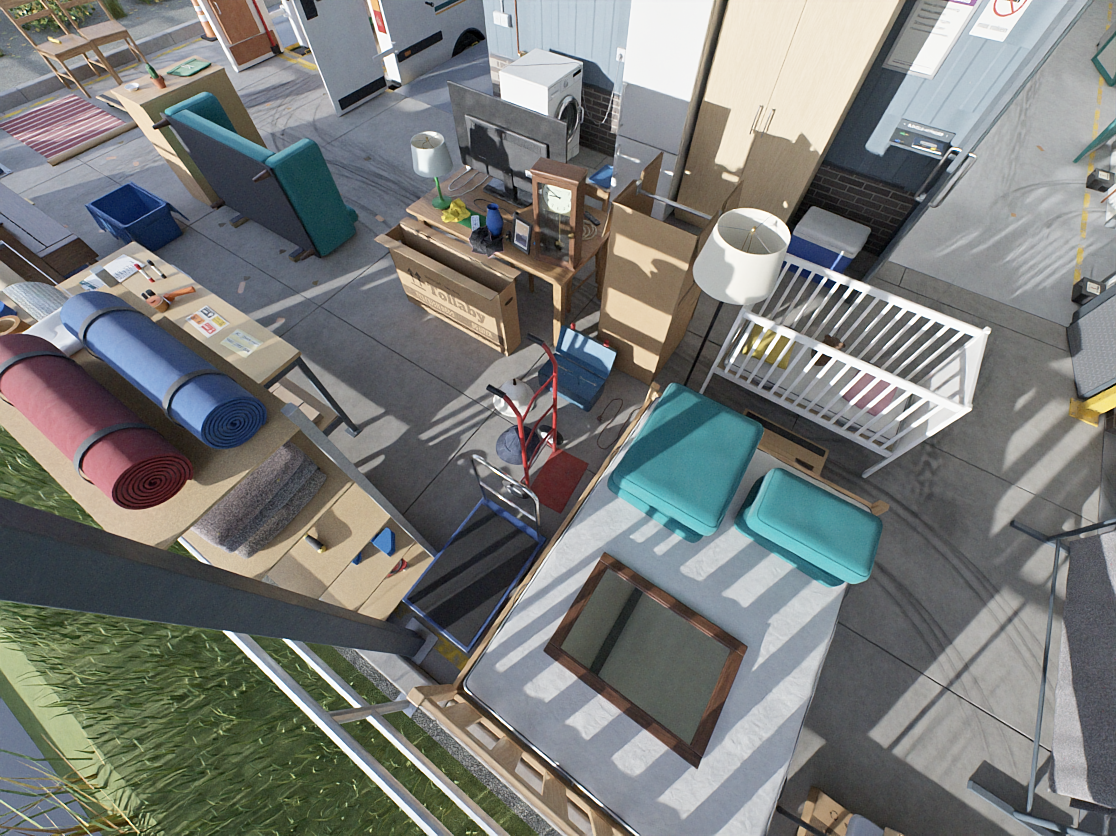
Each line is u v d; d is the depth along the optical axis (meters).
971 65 2.974
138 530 1.092
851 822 1.584
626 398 3.341
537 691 1.989
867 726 2.324
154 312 1.451
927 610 2.608
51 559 0.658
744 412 3.145
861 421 2.811
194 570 0.933
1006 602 2.632
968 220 4.416
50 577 0.669
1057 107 5.535
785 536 2.052
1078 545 2.533
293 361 2.452
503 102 2.848
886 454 2.778
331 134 5.149
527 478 2.727
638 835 1.758
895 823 2.131
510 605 2.295
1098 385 3.225
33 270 2.847
